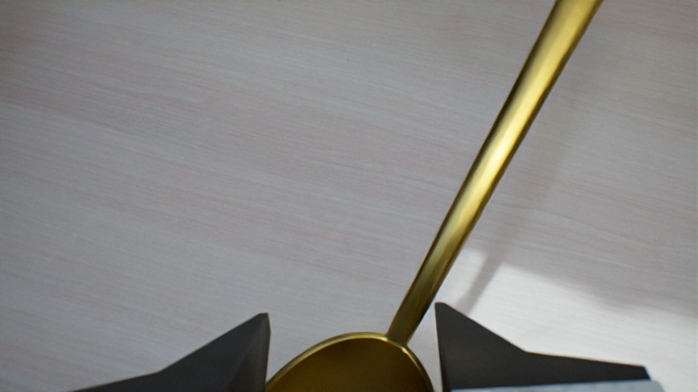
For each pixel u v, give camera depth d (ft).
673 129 0.986
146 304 1.000
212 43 1.079
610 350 0.930
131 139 1.056
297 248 0.998
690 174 0.971
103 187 1.044
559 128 1.001
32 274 1.025
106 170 1.049
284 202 1.014
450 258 0.645
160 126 1.057
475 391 0.494
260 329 0.664
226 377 0.551
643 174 0.976
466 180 0.647
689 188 0.967
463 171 1.000
